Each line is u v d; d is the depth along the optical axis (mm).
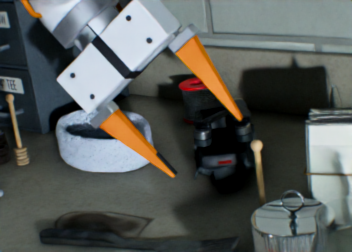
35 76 1219
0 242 884
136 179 1005
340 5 1058
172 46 760
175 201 921
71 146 1066
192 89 1162
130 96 1383
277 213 741
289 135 1075
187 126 1178
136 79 1372
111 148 1023
